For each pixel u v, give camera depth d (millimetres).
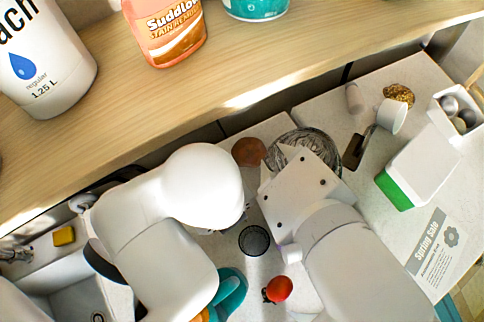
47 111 233
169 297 171
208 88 251
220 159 207
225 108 249
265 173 362
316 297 530
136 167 672
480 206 580
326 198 243
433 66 798
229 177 203
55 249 685
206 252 584
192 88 252
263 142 693
